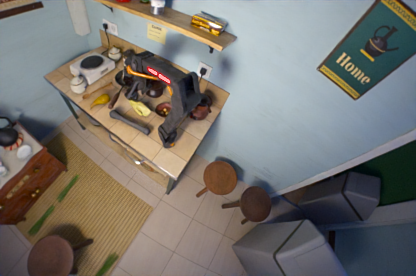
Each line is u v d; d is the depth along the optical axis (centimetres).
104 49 108.0
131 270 91.9
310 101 69.0
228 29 64.5
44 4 68.7
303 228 77.8
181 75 44.6
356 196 99.6
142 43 92.6
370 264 90.5
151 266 97.5
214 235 123.3
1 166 62.3
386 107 49.2
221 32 59.9
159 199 128.6
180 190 138.1
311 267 58.7
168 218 121.9
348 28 40.8
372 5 32.1
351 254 110.7
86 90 82.9
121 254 95.8
